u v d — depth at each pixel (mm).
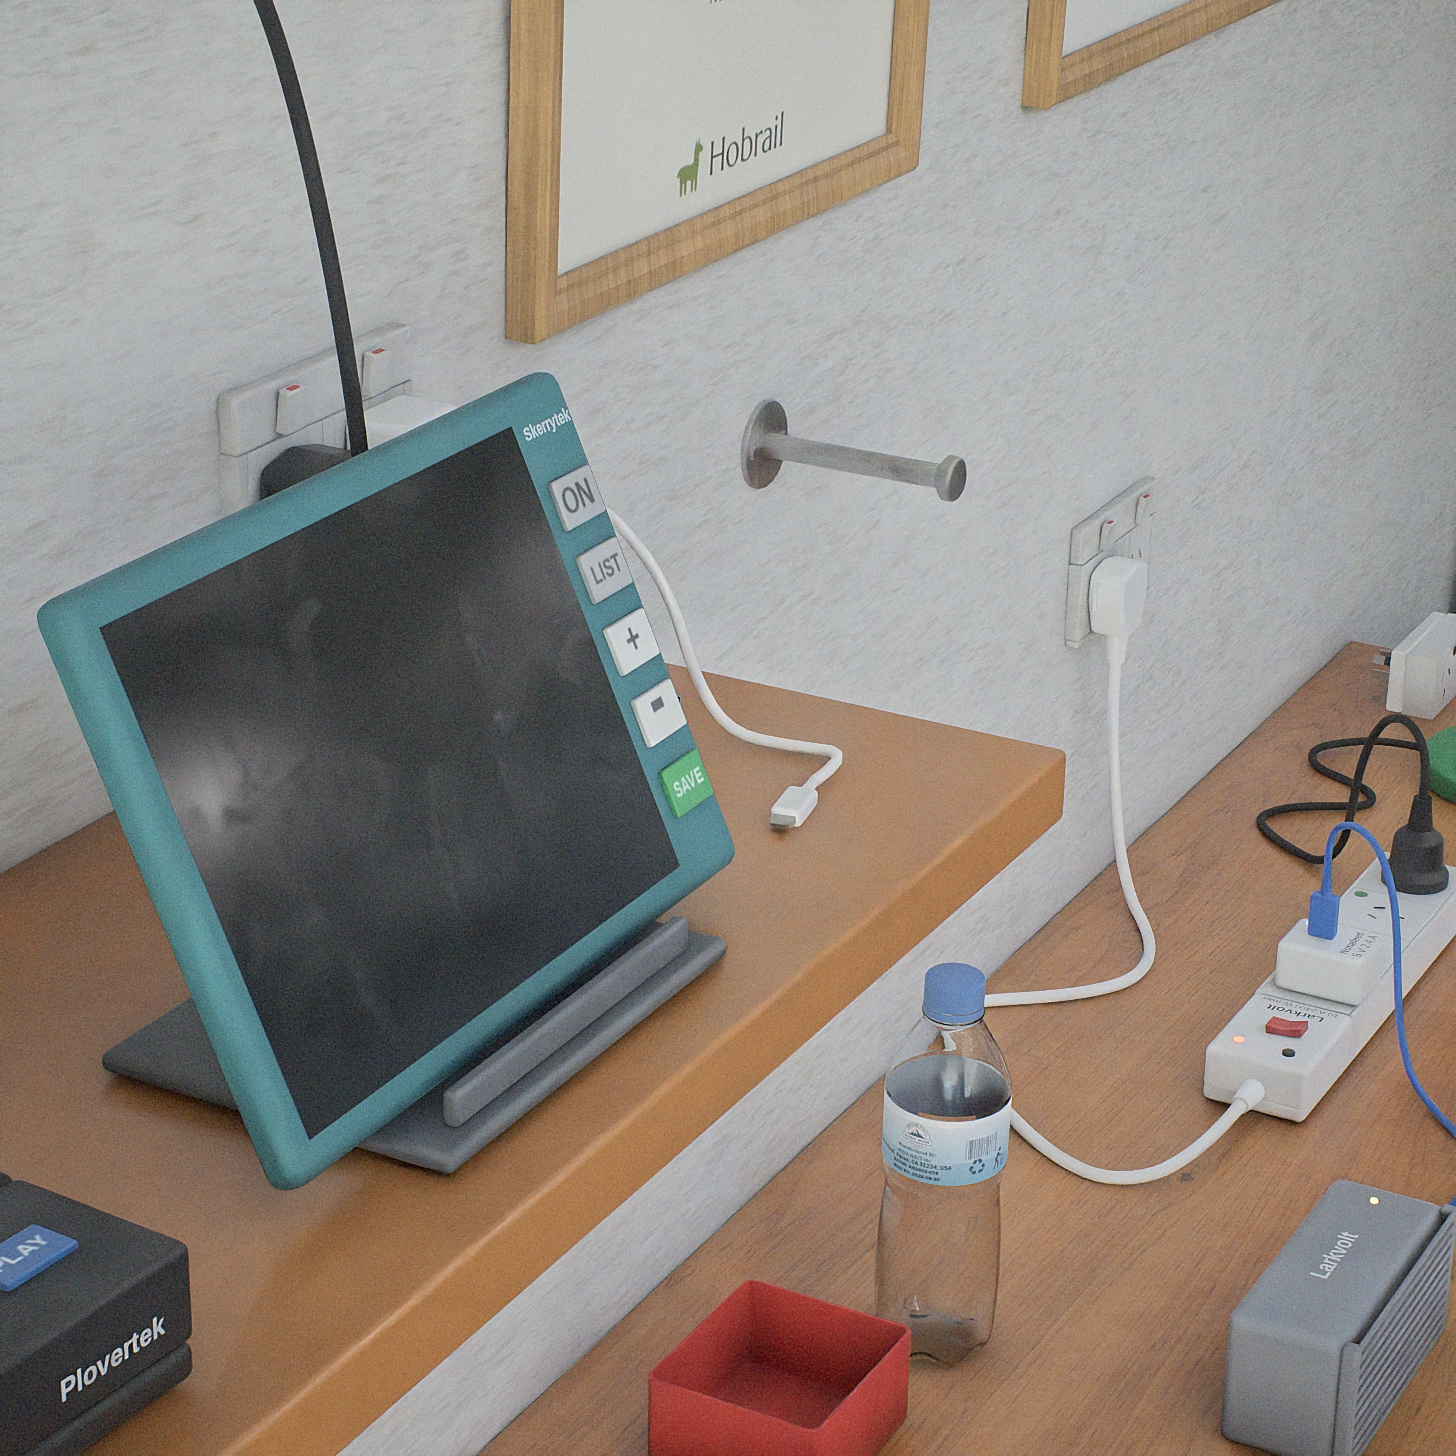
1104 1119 1904
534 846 1089
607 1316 1700
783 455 1647
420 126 1341
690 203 1528
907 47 1675
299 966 989
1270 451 2336
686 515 1603
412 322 1364
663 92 1483
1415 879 2091
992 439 1906
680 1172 1741
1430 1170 1858
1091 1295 1736
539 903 1085
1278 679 2455
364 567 1049
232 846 976
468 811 1066
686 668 1386
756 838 1235
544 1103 1053
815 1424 1625
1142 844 2241
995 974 2065
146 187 1197
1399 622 2701
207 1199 998
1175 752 2289
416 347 1370
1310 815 2288
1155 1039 1992
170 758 963
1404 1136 1891
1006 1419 1634
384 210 1330
